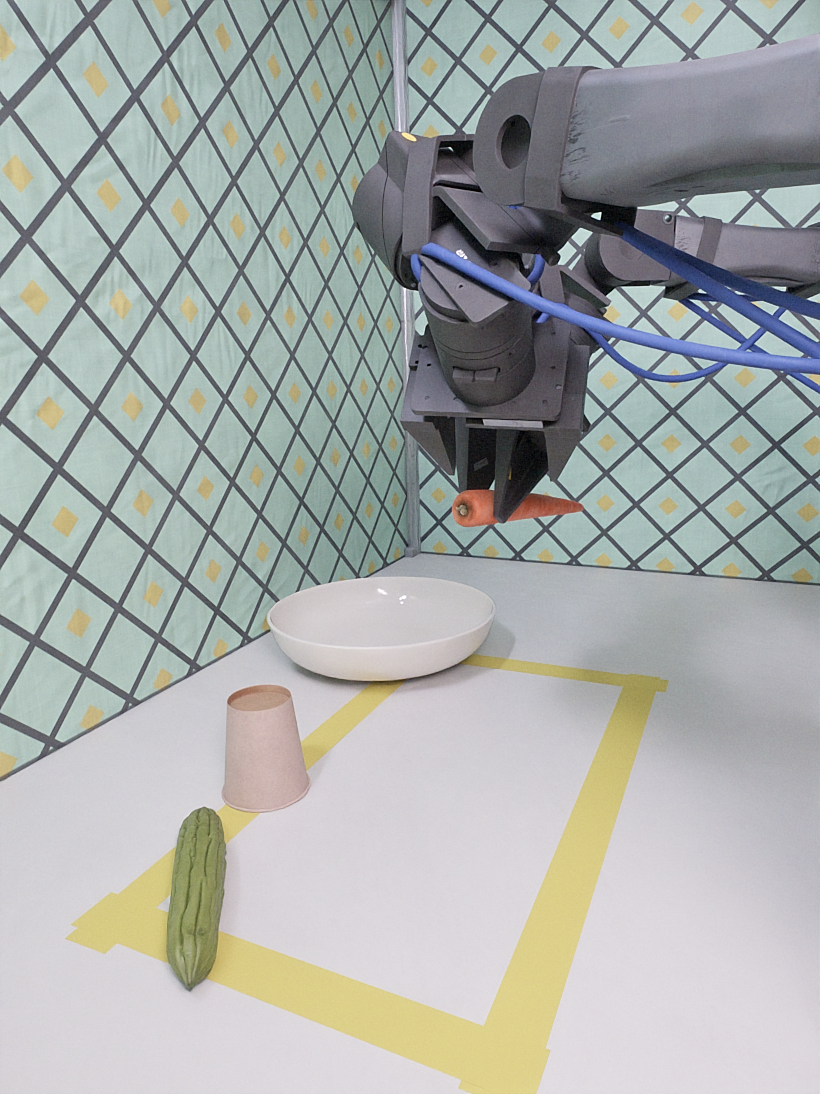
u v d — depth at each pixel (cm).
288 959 49.0
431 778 69.9
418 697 87.0
